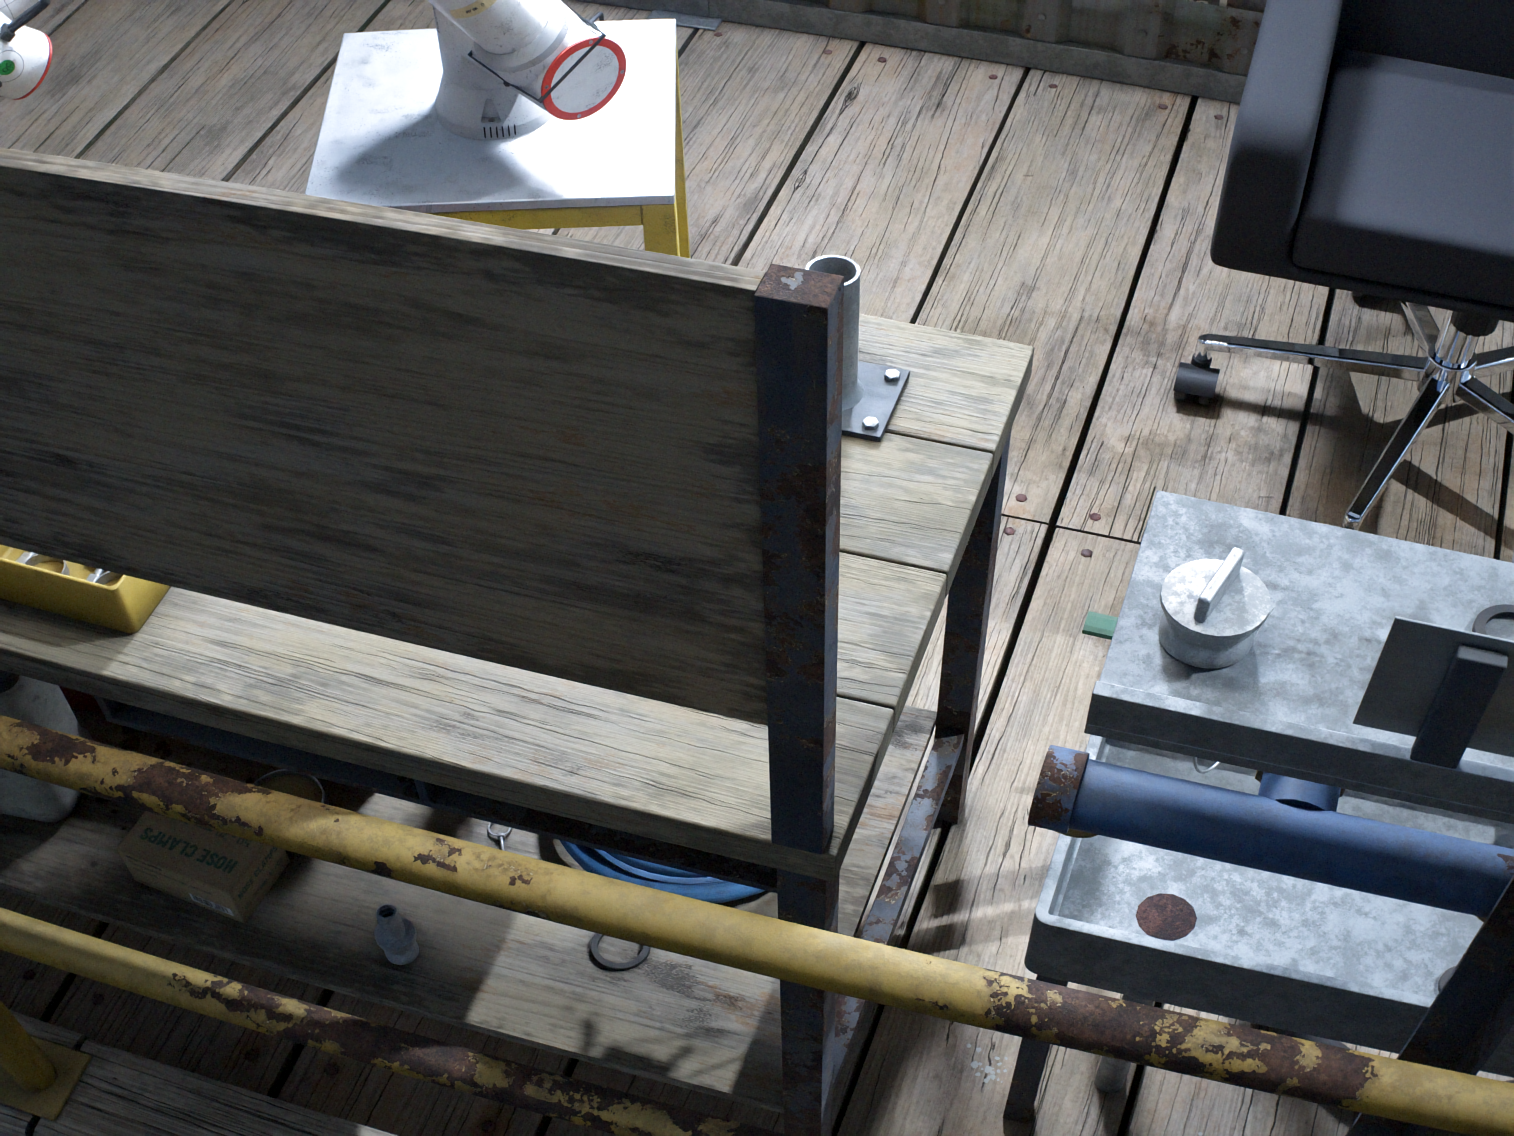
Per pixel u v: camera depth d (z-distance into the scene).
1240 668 1.320
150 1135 2.111
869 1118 2.277
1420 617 1.347
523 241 1.093
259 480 1.349
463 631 1.426
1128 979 1.876
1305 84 2.416
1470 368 2.887
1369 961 1.911
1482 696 1.149
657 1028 2.096
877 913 2.213
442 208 2.346
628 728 1.612
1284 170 2.379
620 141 2.416
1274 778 1.494
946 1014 1.249
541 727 1.614
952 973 1.251
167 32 3.881
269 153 3.581
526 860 1.319
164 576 1.495
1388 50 2.736
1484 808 1.237
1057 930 1.837
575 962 2.153
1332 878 1.452
